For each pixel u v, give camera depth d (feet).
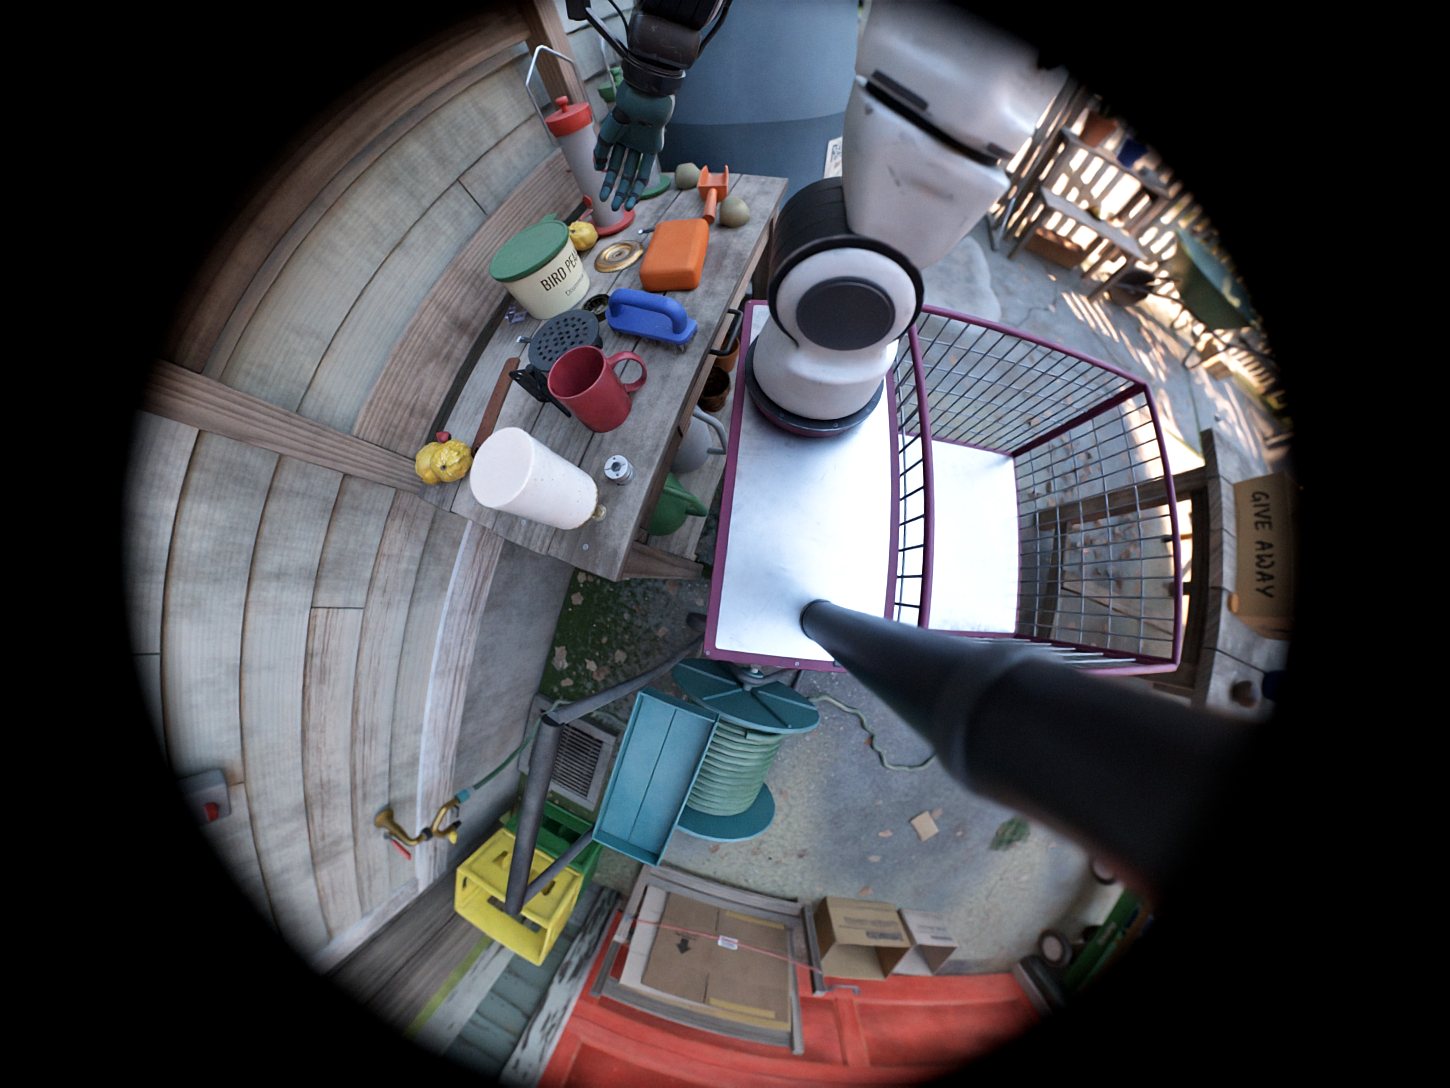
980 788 0.186
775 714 2.098
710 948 2.476
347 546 1.369
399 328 1.259
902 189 0.346
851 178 0.369
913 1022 1.738
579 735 3.894
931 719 0.266
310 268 0.695
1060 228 3.760
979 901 2.700
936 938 2.308
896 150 0.285
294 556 1.049
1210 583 1.006
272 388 0.756
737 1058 1.429
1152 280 2.721
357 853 1.349
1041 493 3.580
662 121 0.650
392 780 1.804
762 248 1.976
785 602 1.148
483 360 1.615
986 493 2.140
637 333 1.356
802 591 1.146
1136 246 2.420
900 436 2.293
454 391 1.829
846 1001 2.198
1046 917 2.338
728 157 1.644
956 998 1.954
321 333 0.875
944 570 2.113
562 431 1.444
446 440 1.503
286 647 1.026
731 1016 1.669
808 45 0.838
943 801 3.167
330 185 0.561
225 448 0.630
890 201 0.374
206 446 0.551
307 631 1.150
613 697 1.422
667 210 1.646
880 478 1.166
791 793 3.486
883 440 1.185
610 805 1.688
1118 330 3.646
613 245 1.596
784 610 1.144
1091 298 3.713
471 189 1.181
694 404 1.824
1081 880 2.363
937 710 0.249
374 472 1.234
